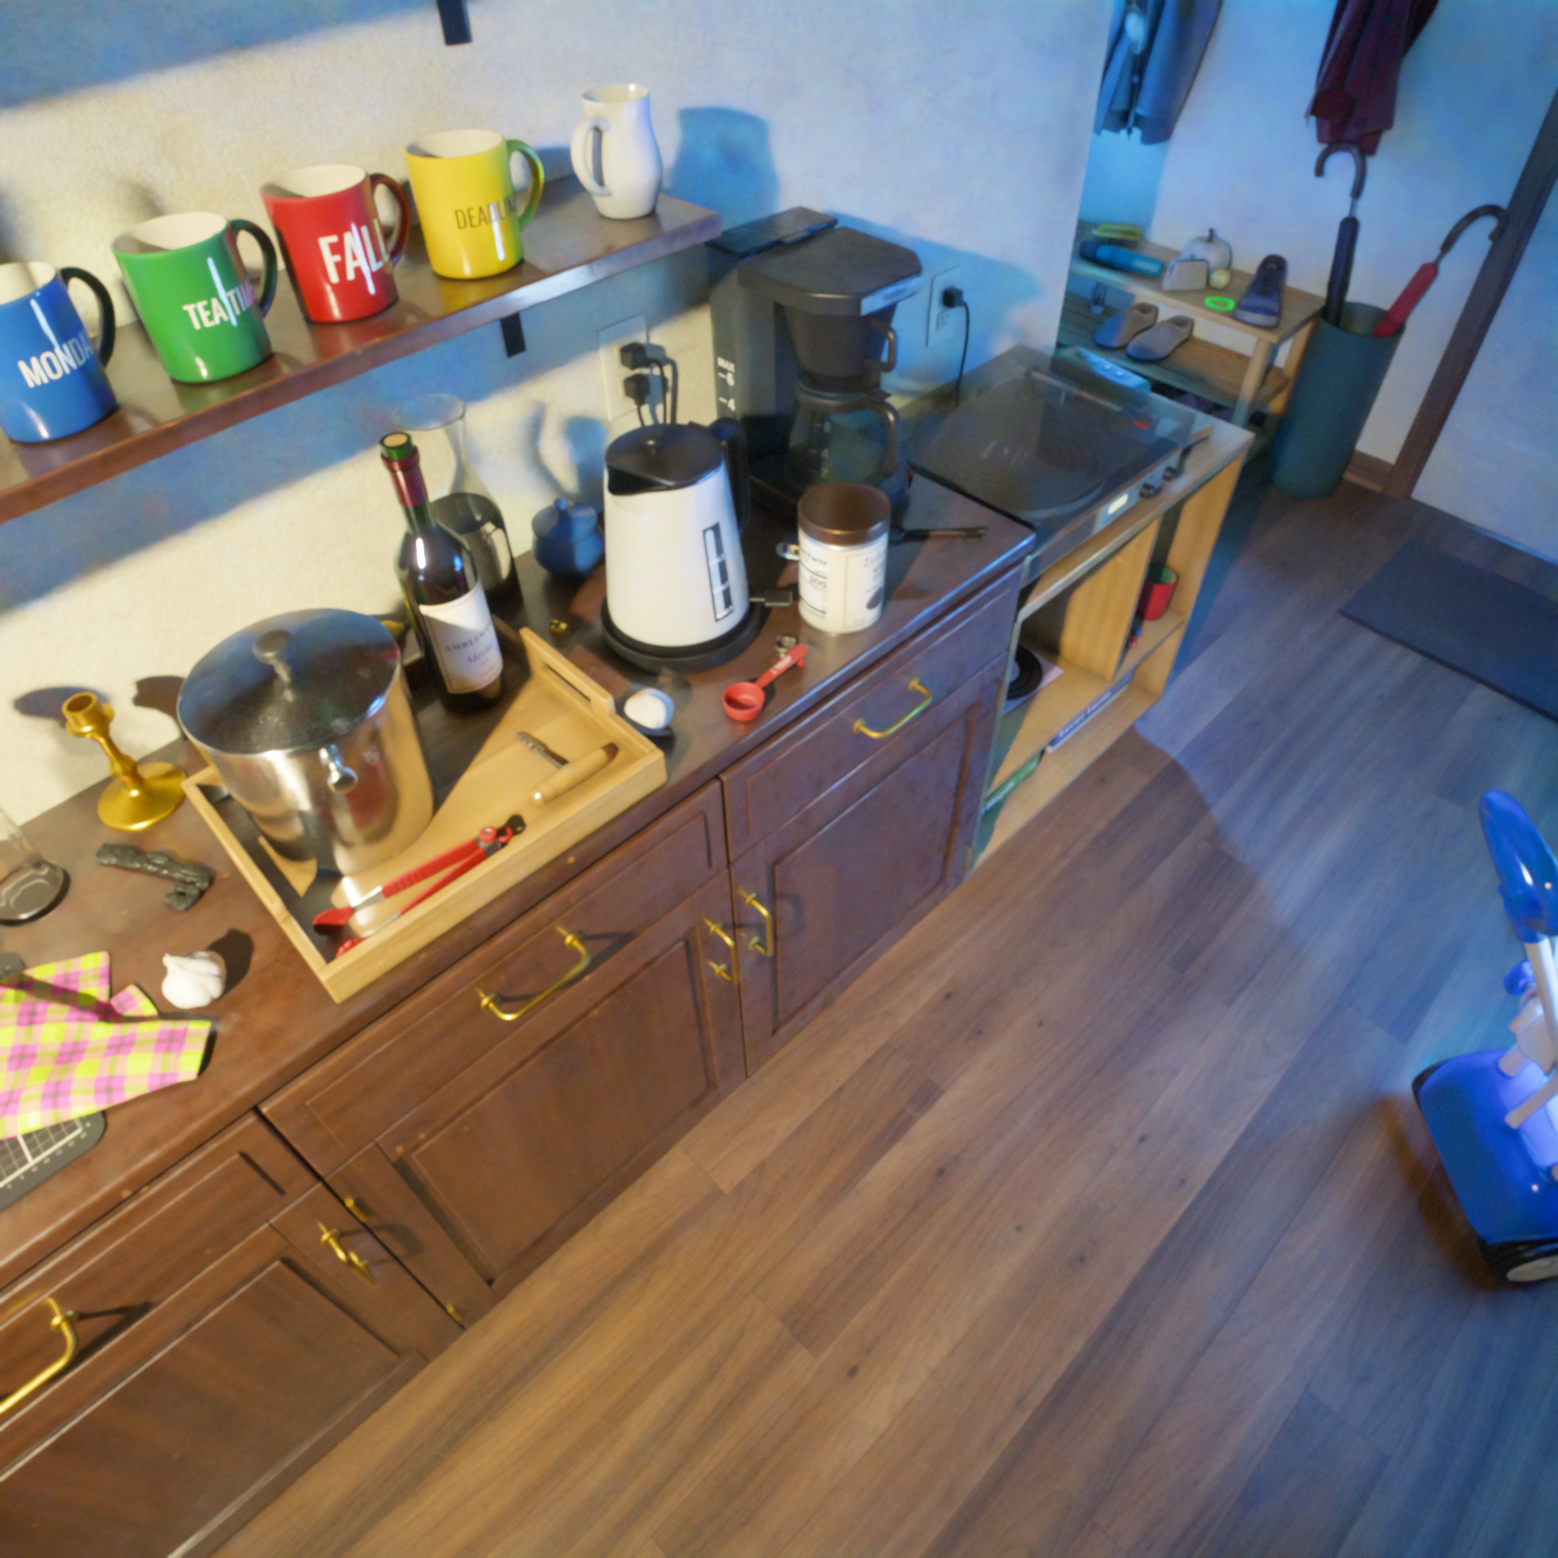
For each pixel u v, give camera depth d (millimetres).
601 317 1175
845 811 1323
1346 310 2618
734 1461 1333
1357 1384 1369
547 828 918
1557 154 2148
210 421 730
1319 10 2332
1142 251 2880
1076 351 1787
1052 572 1469
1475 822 2039
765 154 1212
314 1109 866
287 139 844
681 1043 1338
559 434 1223
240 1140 823
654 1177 1596
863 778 1301
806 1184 1585
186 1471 1031
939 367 1699
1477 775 2125
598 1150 1332
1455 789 2100
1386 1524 1255
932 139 1398
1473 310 2438
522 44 940
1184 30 2493
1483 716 2243
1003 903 1933
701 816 1065
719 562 1053
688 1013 1305
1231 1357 1401
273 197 742
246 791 833
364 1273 1009
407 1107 969
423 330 811
